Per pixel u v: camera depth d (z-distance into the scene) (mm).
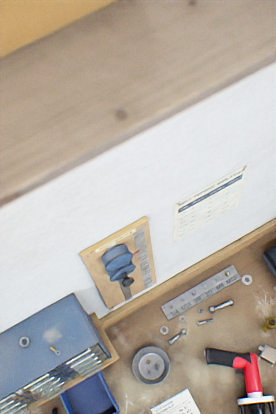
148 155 1170
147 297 2059
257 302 2120
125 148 1095
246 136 1352
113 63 615
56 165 575
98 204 1242
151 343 2089
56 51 624
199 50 614
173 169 1293
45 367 1570
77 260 1456
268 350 2028
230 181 1551
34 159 579
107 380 2051
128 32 628
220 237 1977
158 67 610
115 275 1544
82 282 1619
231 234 2019
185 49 616
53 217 1181
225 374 2036
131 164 1164
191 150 1257
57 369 1645
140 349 2083
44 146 583
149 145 1135
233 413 1988
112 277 1545
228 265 2176
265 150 1495
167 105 593
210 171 1419
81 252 1412
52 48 626
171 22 630
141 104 595
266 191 1805
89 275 1600
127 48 621
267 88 1196
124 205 1319
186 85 600
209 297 2137
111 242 1430
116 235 1423
